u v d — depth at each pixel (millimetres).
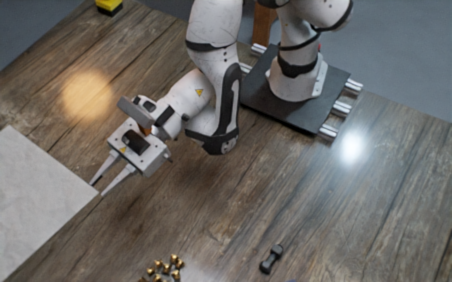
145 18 1859
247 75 1637
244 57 1742
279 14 1388
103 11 1853
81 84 1644
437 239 1328
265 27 2688
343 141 1524
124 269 1256
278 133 1537
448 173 1460
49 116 1556
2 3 3098
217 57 1089
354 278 1256
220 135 1191
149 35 1801
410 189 1423
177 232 1322
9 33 2929
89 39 1780
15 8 3072
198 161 1465
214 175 1436
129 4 1907
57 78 1658
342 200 1395
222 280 1244
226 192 1402
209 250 1293
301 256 1289
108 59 1719
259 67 1661
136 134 1136
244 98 1574
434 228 1348
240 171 1447
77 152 1474
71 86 1637
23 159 1454
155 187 1406
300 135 1534
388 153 1500
